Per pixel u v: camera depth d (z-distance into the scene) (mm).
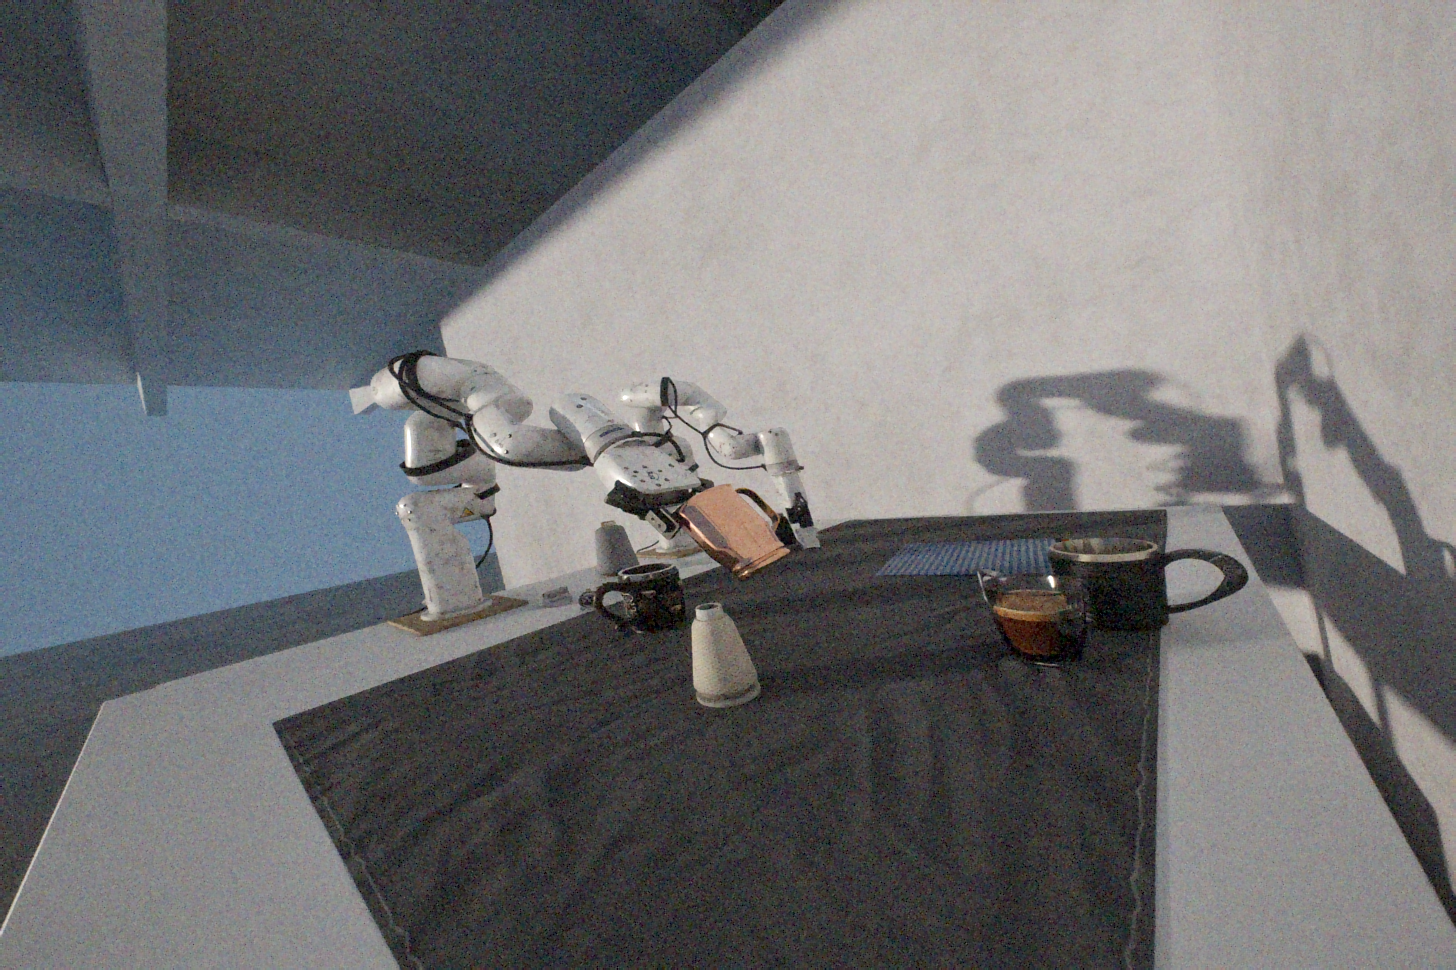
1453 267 384
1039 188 1334
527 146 4146
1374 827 240
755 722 414
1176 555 479
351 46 3062
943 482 1629
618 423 628
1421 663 595
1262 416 1144
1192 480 1240
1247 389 1152
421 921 259
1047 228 1338
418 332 8091
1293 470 1021
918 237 1549
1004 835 264
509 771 390
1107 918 213
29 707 2837
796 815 299
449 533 940
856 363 1750
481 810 345
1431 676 575
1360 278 543
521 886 273
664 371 2375
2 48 2796
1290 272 776
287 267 5560
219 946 261
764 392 2024
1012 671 440
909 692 429
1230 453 1188
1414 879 212
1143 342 1254
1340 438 709
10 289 5252
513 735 448
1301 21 555
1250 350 1138
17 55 2845
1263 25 672
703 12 2526
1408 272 447
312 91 3343
